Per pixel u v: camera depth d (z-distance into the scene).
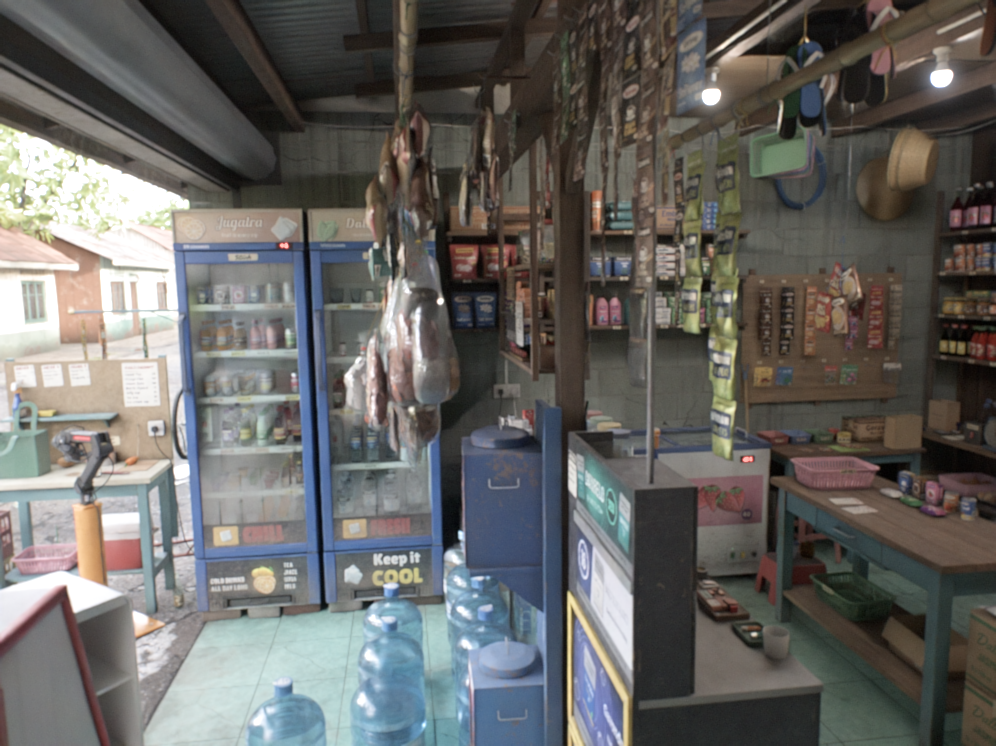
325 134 4.393
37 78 1.948
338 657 3.614
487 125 2.391
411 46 1.743
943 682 2.772
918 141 3.994
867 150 4.846
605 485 1.792
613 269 4.504
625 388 4.826
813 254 4.885
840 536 3.351
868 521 3.164
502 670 2.356
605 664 1.802
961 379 5.052
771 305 4.775
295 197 4.413
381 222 1.646
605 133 1.540
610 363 4.793
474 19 3.378
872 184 4.783
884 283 4.941
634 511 1.576
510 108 2.943
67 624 1.147
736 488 4.343
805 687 1.683
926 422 5.067
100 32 1.889
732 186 1.553
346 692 3.303
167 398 4.380
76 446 3.894
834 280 3.710
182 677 3.452
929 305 5.038
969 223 4.653
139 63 2.165
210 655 3.654
